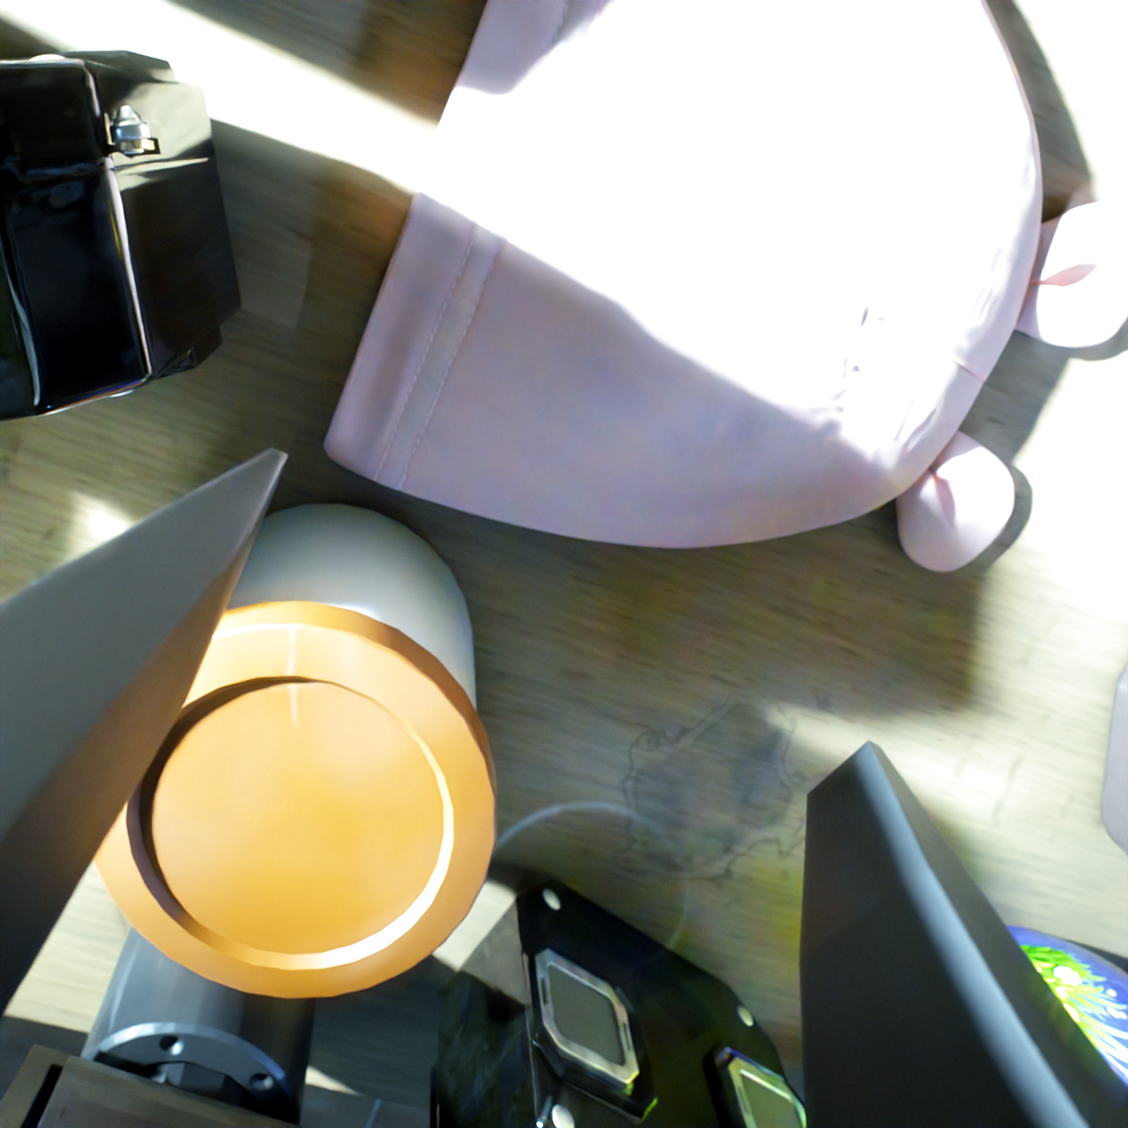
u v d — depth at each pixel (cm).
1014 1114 6.5
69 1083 17.2
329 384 22.3
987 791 28.0
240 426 22.5
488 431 21.4
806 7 18.4
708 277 19.9
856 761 9.1
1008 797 28.1
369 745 17.6
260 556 20.5
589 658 25.4
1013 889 29.5
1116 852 29.2
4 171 19.8
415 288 20.1
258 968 19.1
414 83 20.1
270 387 22.2
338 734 17.5
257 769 17.6
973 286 20.7
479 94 18.7
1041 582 25.5
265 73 19.8
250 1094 22.2
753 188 19.4
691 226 19.5
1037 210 20.8
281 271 21.3
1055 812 28.4
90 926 27.5
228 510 6.6
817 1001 8.4
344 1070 30.3
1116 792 27.2
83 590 5.3
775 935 29.4
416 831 18.4
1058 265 21.5
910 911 7.7
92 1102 17.1
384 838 18.4
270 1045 22.3
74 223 12.4
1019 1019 6.6
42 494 22.8
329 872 18.6
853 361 20.8
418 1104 31.0
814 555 24.7
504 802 26.9
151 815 17.9
